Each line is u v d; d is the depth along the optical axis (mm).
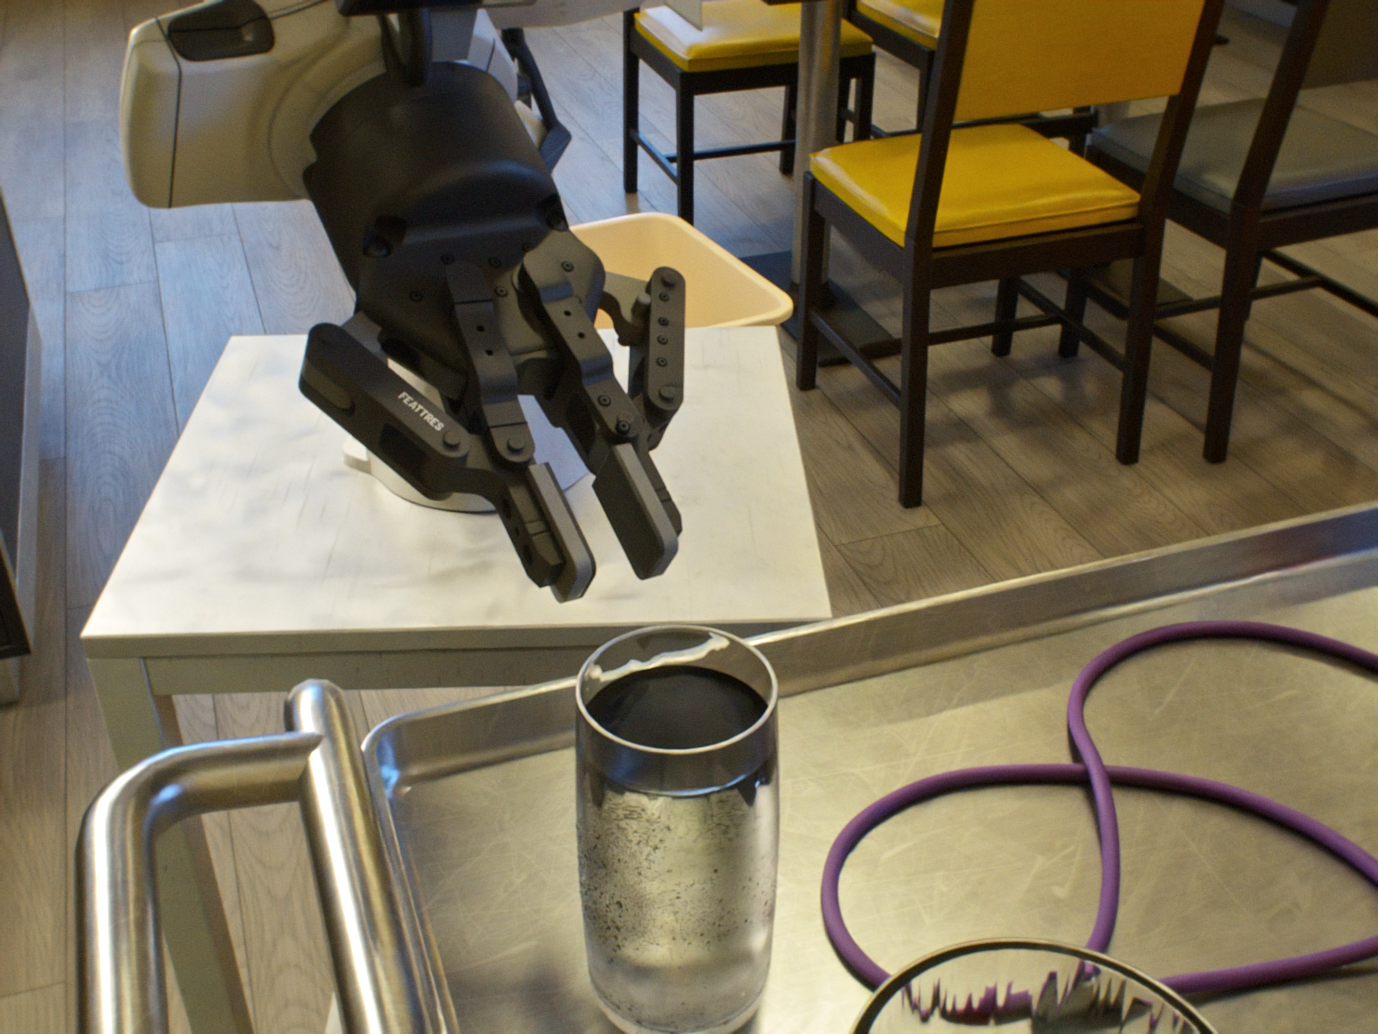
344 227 468
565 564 431
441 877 579
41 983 1629
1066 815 606
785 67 3144
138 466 2558
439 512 932
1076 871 580
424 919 560
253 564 884
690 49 3073
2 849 1799
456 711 621
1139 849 590
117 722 860
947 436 2630
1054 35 2072
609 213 3534
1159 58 2157
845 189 2434
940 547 2336
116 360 2898
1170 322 3016
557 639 838
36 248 3373
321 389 444
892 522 2397
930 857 587
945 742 644
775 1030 518
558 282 468
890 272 2327
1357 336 2957
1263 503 2439
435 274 464
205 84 455
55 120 4145
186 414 2713
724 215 3519
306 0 470
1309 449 2585
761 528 914
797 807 611
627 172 3608
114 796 486
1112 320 3025
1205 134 2577
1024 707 663
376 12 446
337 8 442
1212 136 2568
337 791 502
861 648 680
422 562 885
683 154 3168
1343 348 2913
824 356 2856
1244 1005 526
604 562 884
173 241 3403
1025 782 622
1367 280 3184
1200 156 2487
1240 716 657
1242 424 2661
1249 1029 518
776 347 1123
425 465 440
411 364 463
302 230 3455
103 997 418
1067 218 2338
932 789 613
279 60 461
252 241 3401
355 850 479
